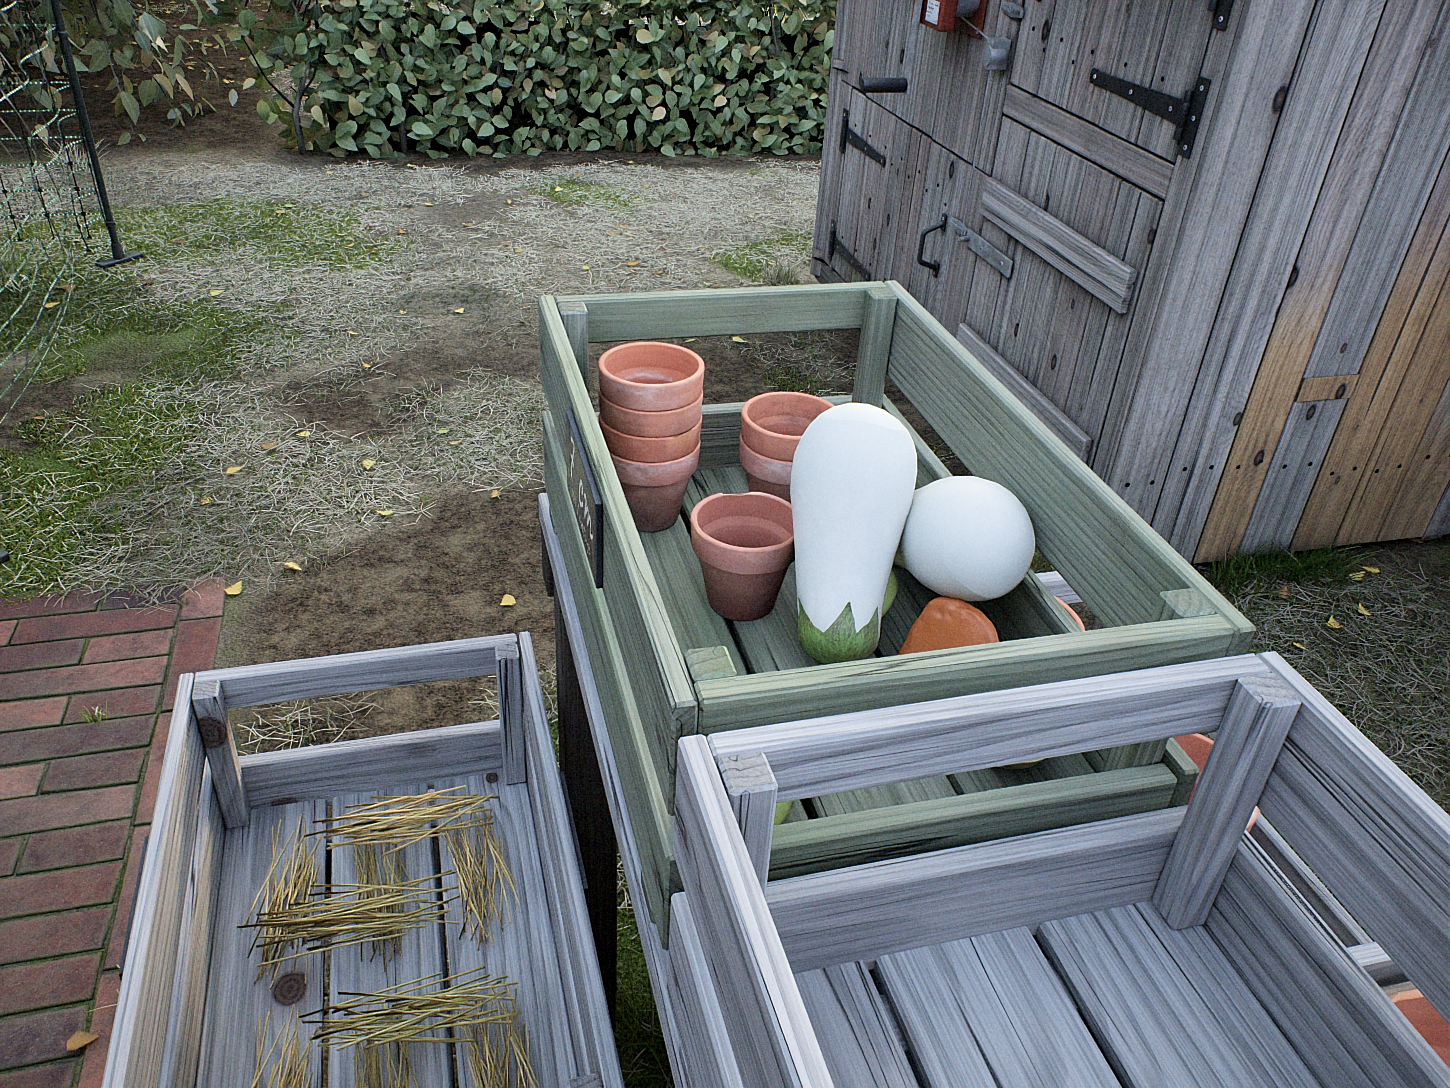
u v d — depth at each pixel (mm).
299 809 980
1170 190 1578
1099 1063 494
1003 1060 493
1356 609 1874
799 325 858
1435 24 1482
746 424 796
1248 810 512
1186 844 535
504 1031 817
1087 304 1798
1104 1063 495
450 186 3527
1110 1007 518
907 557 686
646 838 556
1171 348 1659
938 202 2269
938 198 2267
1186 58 1523
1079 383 1840
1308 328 1702
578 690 911
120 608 1716
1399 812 438
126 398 2259
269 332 2556
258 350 2475
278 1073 783
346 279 2830
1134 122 1641
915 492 710
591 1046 684
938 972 528
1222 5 1444
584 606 713
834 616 666
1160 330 1636
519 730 982
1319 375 1760
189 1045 771
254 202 3282
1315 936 490
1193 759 959
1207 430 1763
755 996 359
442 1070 790
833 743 445
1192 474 1806
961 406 764
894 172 2454
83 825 1369
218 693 886
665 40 3815
